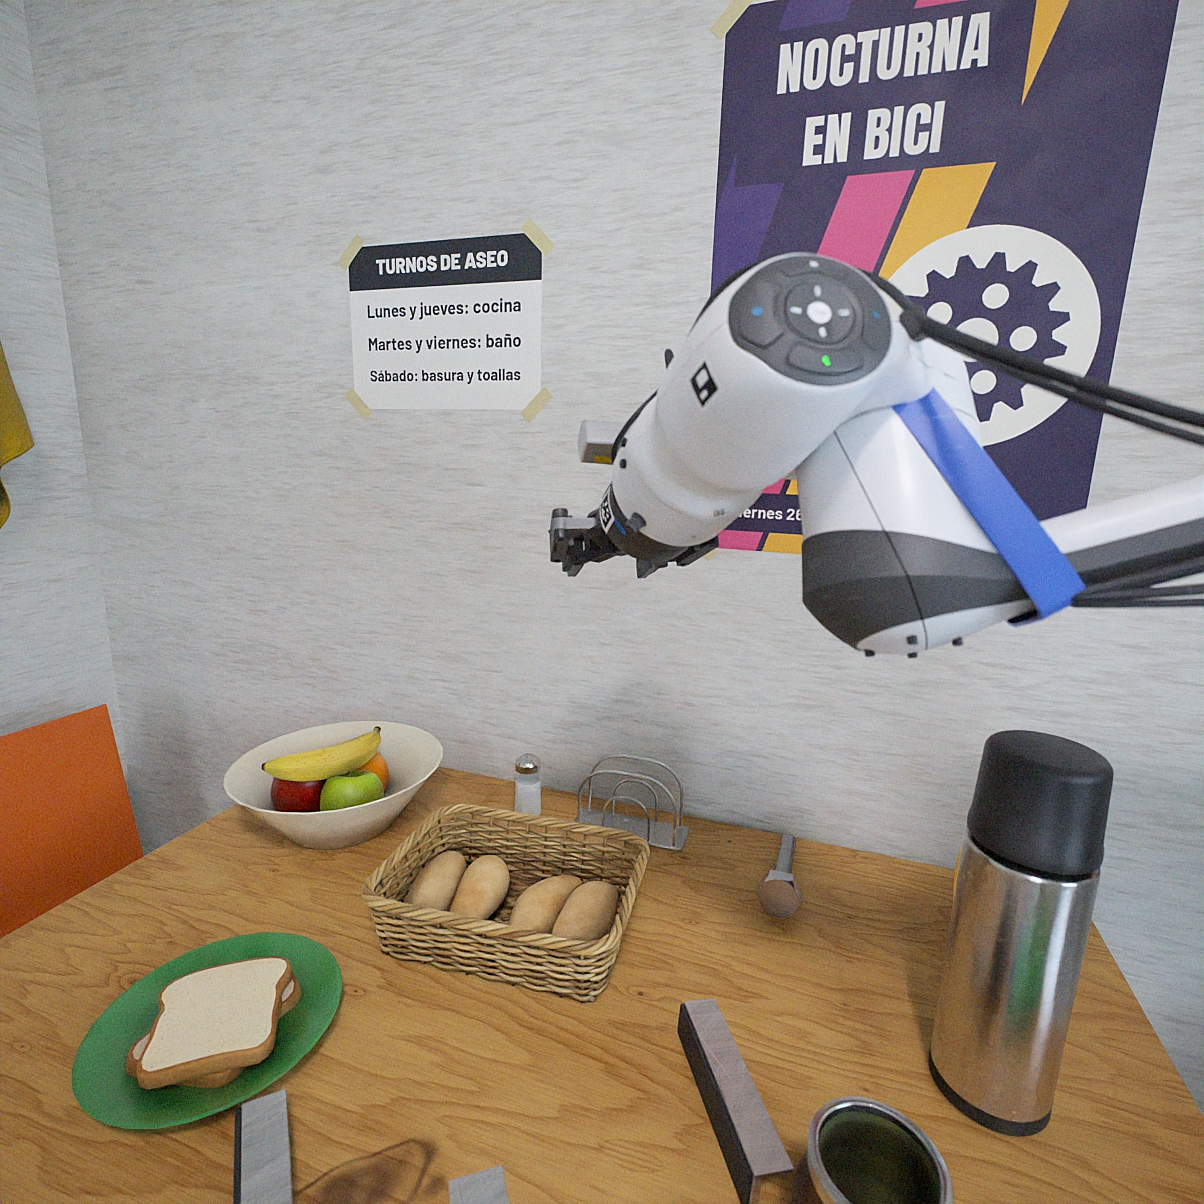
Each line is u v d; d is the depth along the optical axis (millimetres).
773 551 815
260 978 564
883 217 710
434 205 869
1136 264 650
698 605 860
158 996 565
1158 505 288
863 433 330
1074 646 732
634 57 758
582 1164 454
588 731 949
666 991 603
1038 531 297
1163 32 610
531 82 799
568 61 781
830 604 333
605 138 785
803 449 316
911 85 679
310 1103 490
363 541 1010
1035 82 647
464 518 946
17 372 1058
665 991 603
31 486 1093
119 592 1205
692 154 758
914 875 784
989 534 304
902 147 692
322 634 1071
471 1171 447
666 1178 447
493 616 962
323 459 1004
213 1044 500
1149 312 654
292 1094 496
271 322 986
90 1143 458
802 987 612
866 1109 405
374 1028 555
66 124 1036
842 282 285
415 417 939
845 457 333
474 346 889
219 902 702
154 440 1106
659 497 381
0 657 1075
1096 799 427
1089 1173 459
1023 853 442
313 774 793
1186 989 764
